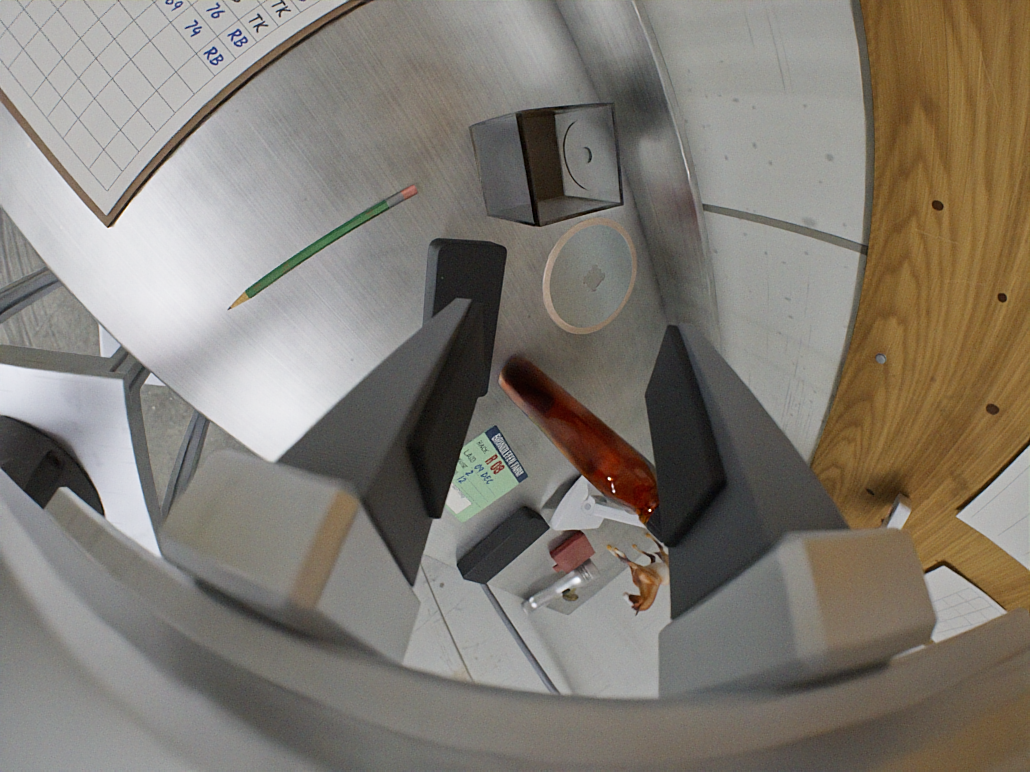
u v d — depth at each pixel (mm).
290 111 191
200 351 231
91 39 89
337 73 191
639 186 327
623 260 377
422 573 1366
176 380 229
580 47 244
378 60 198
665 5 171
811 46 119
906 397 193
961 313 122
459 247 268
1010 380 99
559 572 665
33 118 89
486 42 220
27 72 71
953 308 126
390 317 295
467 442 396
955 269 114
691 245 324
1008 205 66
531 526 485
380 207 245
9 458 182
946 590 192
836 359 262
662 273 397
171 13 112
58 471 246
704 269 331
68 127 109
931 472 190
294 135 200
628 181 336
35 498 200
